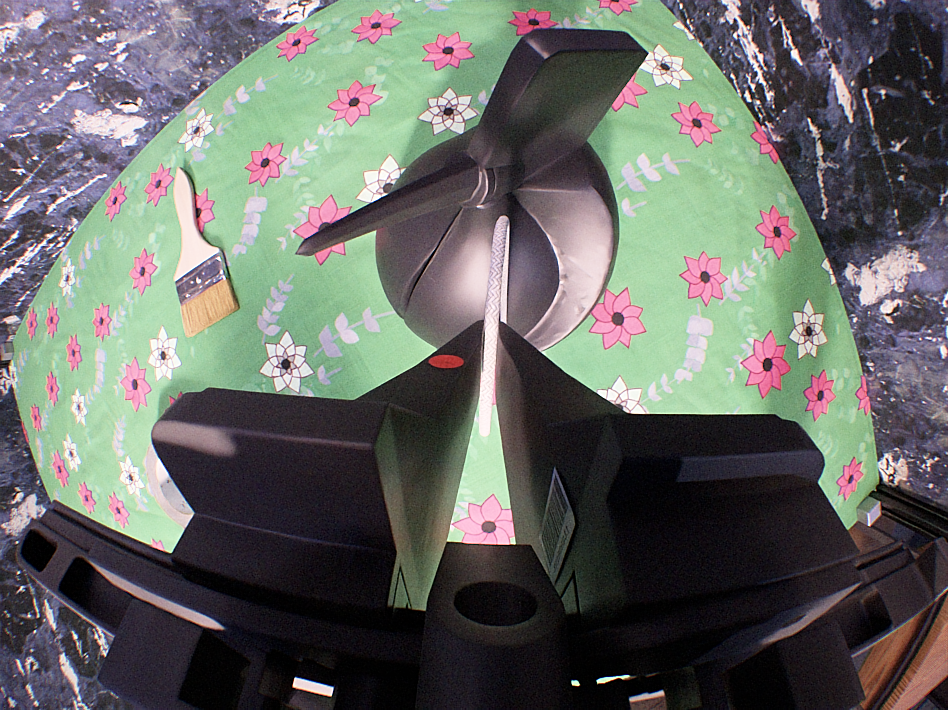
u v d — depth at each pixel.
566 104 0.135
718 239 0.339
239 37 0.308
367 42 0.340
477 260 0.224
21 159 0.200
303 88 0.347
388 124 0.346
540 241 0.226
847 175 0.245
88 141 0.274
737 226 0.336
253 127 0.352
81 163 0.291
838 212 0.282
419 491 0.051
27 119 0.170
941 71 0.083
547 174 0.195
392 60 0.341
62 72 0.167
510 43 0.334
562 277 0.243
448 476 0.072
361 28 0.338
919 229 0.186
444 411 0.061
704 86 0.325
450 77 0.340
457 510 0.369
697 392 0.351
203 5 0.233
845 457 0.345
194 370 0.374
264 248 0.361
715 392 0.350
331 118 0.348
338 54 0.342
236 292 0.366
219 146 0.355
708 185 0.335
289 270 0.361
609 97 0.149
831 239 0.311
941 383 0.209
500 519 0.368
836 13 0.140
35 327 0.391
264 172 0.355
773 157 0.327
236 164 0.356
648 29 0.323
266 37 0.333
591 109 0.153
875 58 0.137
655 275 0.345
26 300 0.373
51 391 0.396
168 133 0.357
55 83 0.170
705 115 0.329
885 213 0.220
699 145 0.332
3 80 0.104
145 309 0.374
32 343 0.394
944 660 0.267
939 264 0.176
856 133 0.206
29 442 0.411
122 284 0.374
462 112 0.342
